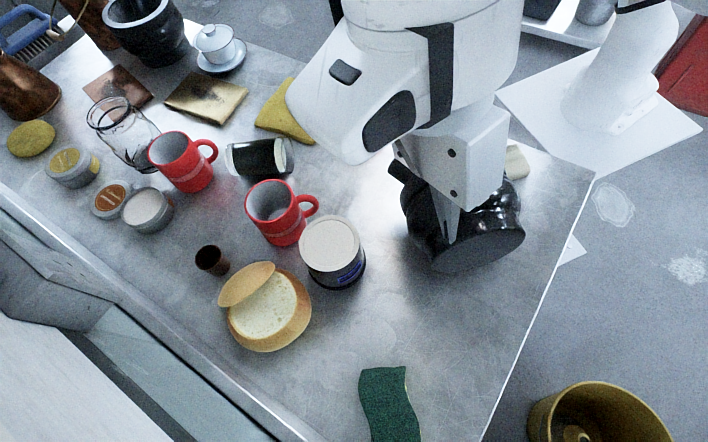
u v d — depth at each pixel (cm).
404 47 15.6
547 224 57.5
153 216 64.1
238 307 52.7
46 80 84.9
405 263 57.6
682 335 126.8
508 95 92.6
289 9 242.2
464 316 52.8
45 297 30.0
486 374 49.0
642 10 63.8
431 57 14.6
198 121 77.8
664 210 147.8
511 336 50.7
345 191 65.1
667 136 81.5
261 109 75.7
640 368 123.9
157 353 44.3
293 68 81.6
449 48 14.8
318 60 18.9
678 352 124.6
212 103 77.7
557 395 99.5
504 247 48.4
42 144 78.5
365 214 62.4
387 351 52.0
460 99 17.5
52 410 21.4
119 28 77.0
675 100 166.6
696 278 134.6
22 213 61.8
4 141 82.6
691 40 145.3
